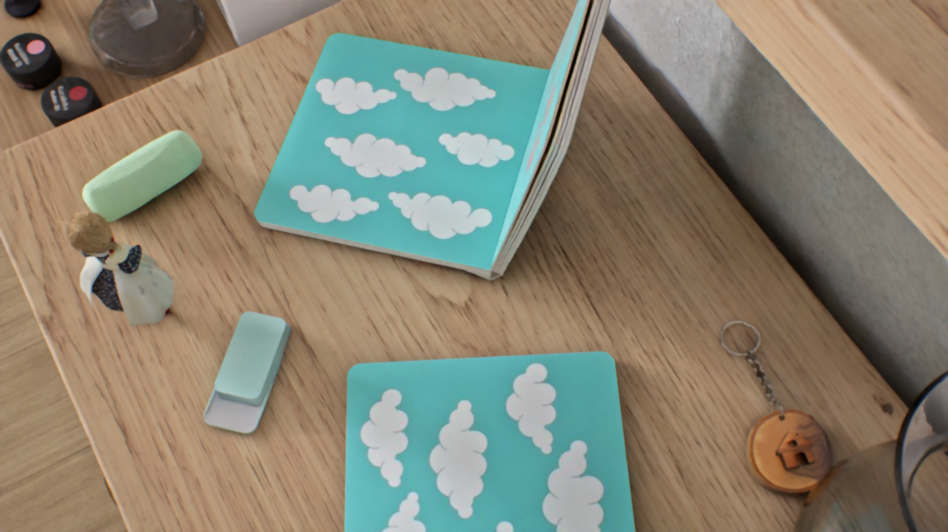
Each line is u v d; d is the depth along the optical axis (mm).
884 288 661
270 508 643
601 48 792
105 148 763
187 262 720
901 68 240
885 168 252
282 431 665
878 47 243
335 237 713
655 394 669
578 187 739
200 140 764
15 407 1590
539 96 755
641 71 820
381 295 705
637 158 748
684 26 728
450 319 696
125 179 714
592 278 707
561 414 654
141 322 676
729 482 643
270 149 759
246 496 647
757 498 638
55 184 750
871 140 251
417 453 644
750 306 695
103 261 639
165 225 733
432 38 800
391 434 651
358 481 637
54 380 1608
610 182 740
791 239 735
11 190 749
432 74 770
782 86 655
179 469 655
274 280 712
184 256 722
